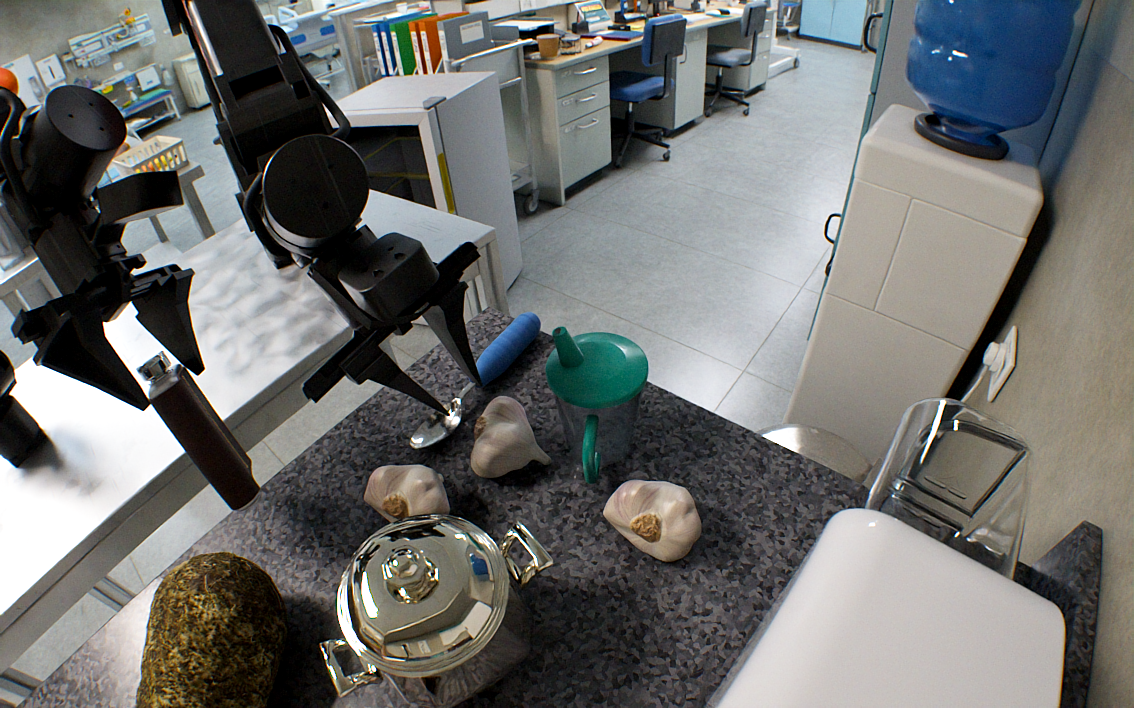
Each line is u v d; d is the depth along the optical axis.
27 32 3.817
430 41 1.899
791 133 3.416
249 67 0.296
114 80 4.857
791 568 0.369
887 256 0.898
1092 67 0.638
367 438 0.479
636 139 3.338
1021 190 0.672
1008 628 0.144
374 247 0.310
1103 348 0.391
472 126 1.603
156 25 5.072
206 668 0.250
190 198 1.369
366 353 0.353
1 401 0.403
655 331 1.937
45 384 0.520
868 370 1.072
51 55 4.178
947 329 0.896
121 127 0.272
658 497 0.367
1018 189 0.674
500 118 1.762
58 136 0.227
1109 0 0.574
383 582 0.257
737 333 1.910
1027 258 0.835
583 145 2.602
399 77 1.743
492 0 2.289
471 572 0.266
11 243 1.049
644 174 2.921
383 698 0.312
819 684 0.143
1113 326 0.382
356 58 3.613
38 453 0.435
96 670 0.305
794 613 0.169
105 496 0.396
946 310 0.877
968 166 0.717
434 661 0.241
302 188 0.267
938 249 0.823
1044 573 0.310
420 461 0.458
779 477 0.427
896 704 0.134
